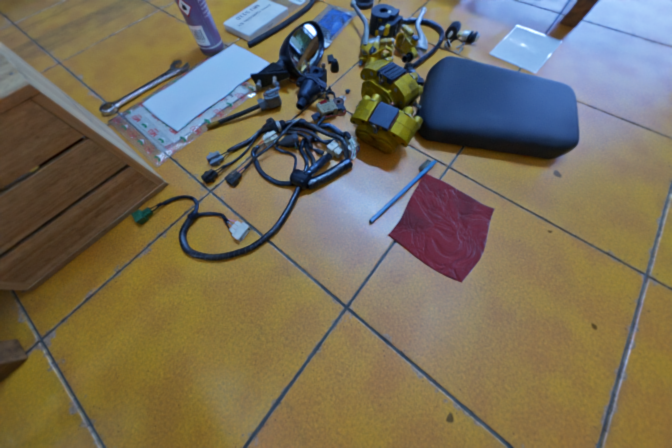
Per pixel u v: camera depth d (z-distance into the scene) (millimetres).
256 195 414
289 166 437
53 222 323
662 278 332
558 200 388
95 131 297
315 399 289
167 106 505
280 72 488
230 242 379
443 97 430
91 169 319
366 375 297
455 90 436
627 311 317
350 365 302
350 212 393
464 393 286
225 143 466
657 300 321
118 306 344
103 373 309
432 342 310
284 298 340
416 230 375
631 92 483
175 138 472
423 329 317
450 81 447
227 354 313
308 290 343
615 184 397
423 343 310
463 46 566
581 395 281
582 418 272
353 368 301
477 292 334
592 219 372
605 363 293
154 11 687
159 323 332
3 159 250
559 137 384
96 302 347
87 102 532
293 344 315
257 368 305
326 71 504
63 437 283
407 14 632
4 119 234
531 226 371
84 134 290
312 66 508
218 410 288
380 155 440
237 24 610
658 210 375
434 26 593
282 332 321
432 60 549
